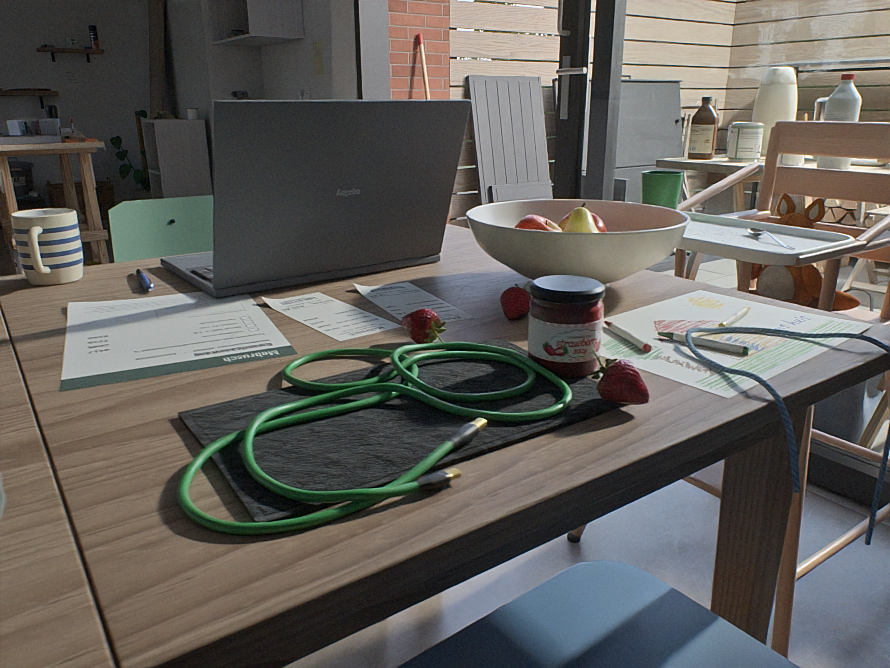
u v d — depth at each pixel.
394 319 0.798
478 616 1.401
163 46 5.747
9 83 5.963
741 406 0.566
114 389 0.607
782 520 0.807
